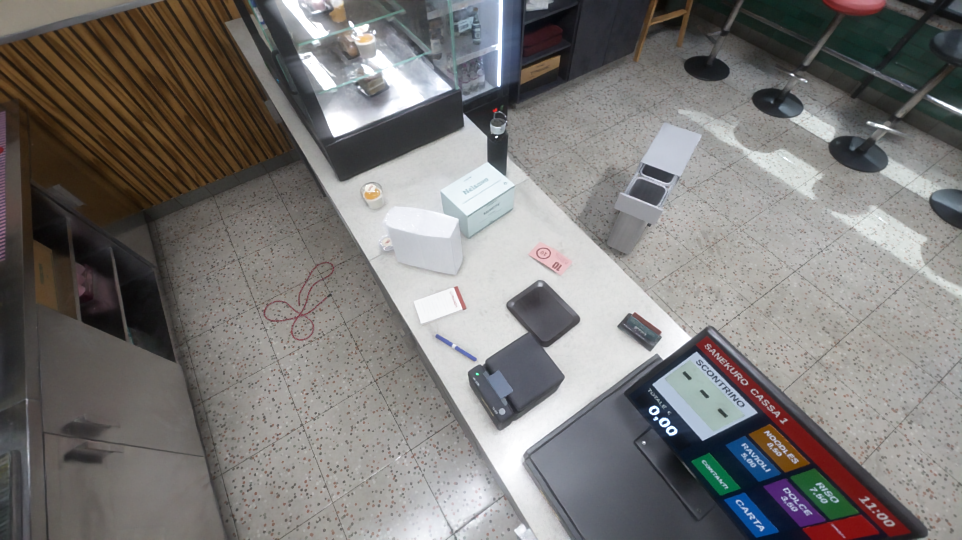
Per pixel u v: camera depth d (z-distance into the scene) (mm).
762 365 1965
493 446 925
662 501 773
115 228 1987
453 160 1438
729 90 3137
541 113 3048
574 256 1202
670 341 1051
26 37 1688
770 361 1974
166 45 1973
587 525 755
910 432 1785
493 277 1170
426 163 1434
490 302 1126
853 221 2421
